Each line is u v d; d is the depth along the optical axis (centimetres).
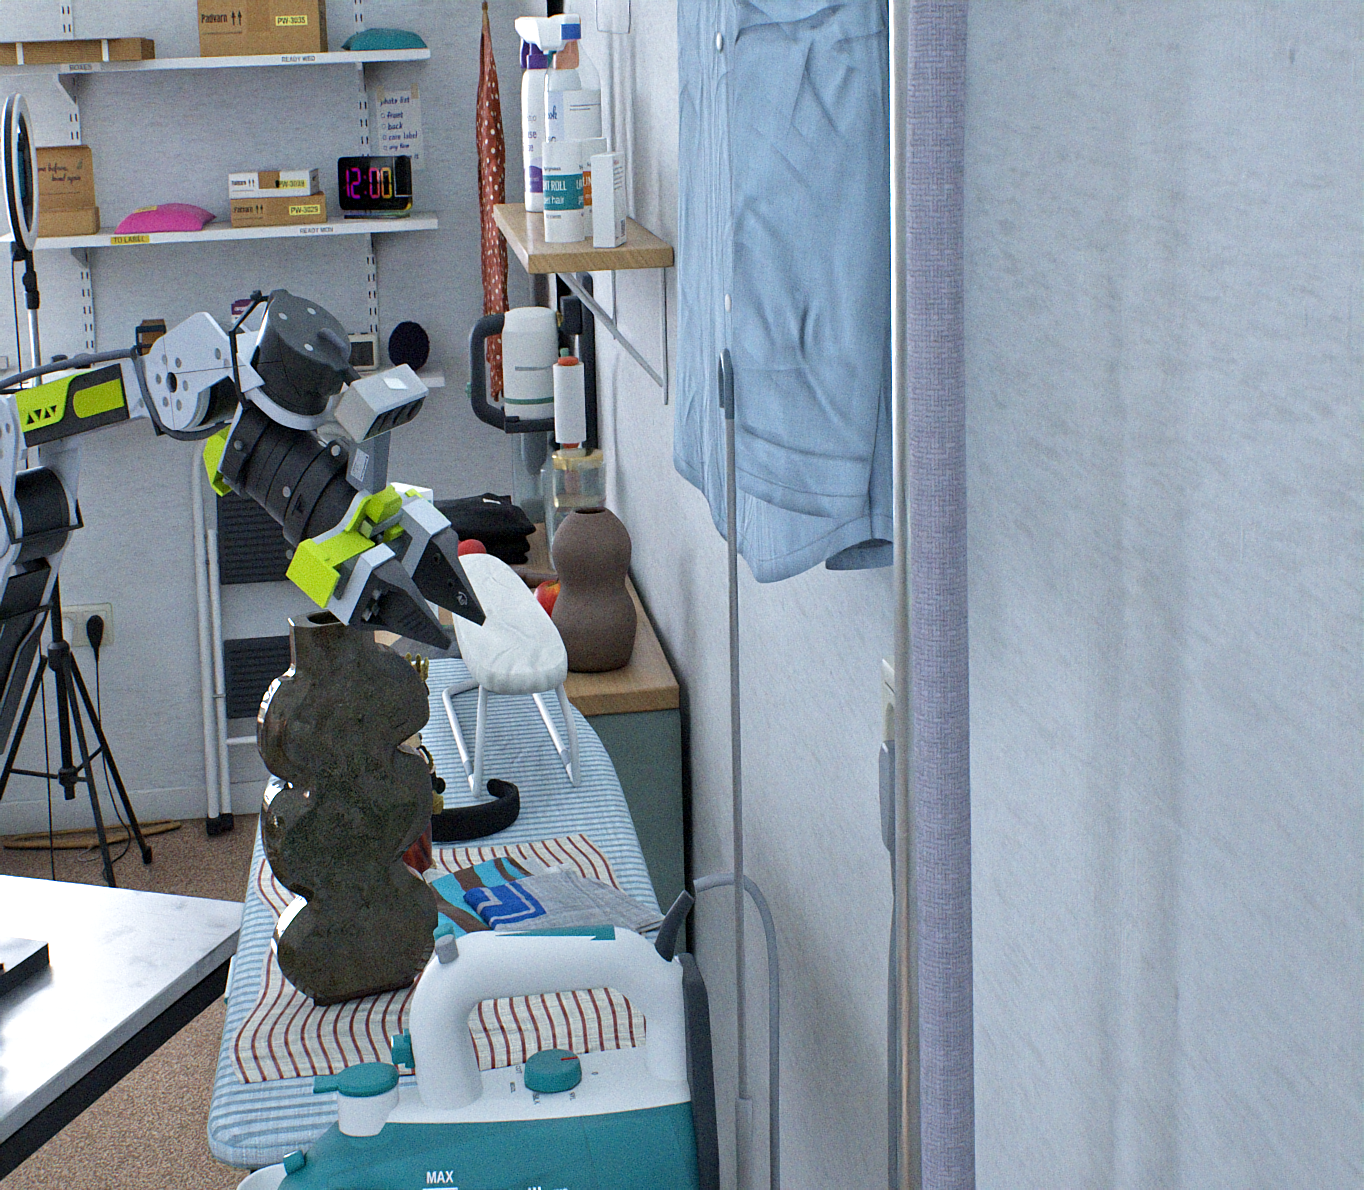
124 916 193.4
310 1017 155.3
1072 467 105.3
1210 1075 90.4
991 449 119.8
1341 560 75.3
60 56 439.6
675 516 263.9
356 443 143.1
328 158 482.6
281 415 141.9
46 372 152.1
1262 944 84.1
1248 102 81.6
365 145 482.1
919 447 80.9
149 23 471.8
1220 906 88.4
